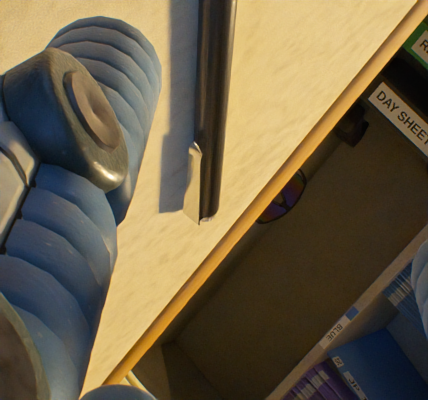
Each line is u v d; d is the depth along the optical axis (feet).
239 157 1.017
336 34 0.957
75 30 0.445
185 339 9.000
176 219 1.025
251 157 1.038
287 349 8.517
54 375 0.251
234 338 8.758
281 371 8.555
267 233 8.551
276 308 8.547
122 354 1.217
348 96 1.094
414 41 6.810
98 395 0.542
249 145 1.012
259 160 1.058
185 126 0.887
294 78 0.967
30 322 0.256
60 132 0.323
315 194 8.320
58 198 0.310
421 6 1.048
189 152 0.903
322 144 7.926
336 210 8.237
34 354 0.240
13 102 0.328
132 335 1.191
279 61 0.918
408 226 7.950
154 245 1.037
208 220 1.013
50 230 0.294
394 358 7.823
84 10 0.666
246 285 8.674
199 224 1.000
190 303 8.605
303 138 1.096
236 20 0.811
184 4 0.742
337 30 0.952
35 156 0.324
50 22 0.651
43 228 0.293
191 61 0.810
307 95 1.017
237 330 8.740
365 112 8.047
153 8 0.719
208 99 0.828
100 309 0.302
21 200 0.301
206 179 0.940
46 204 0.304
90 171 0.329
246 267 8.665
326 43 0.957
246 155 1.025
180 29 0.764
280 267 8.509
